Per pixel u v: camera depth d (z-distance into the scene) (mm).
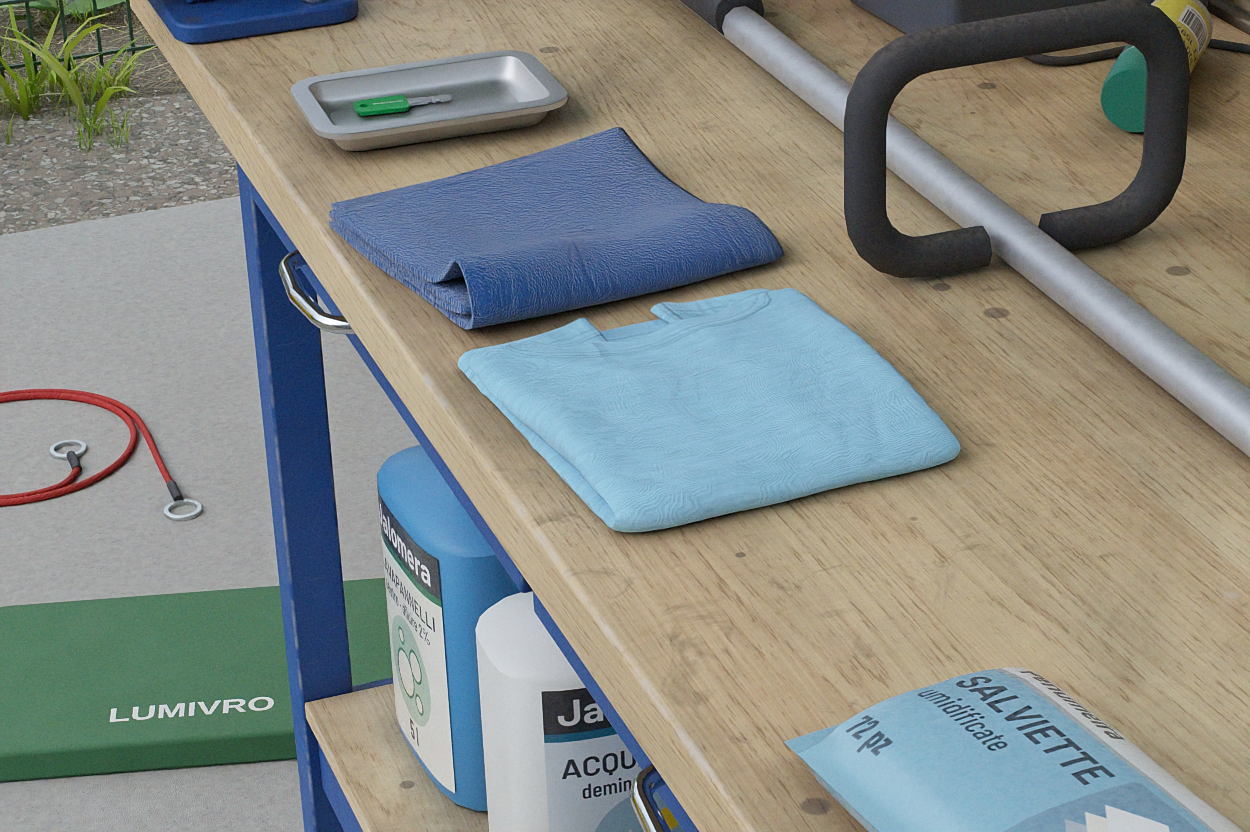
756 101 1836
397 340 1536
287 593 2324
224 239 3866
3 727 2733
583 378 1445
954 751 1079
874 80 1510
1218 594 1267
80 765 2708
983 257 1575
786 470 1350
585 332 1508
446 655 2147
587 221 1640
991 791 1055
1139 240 1617
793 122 1800
